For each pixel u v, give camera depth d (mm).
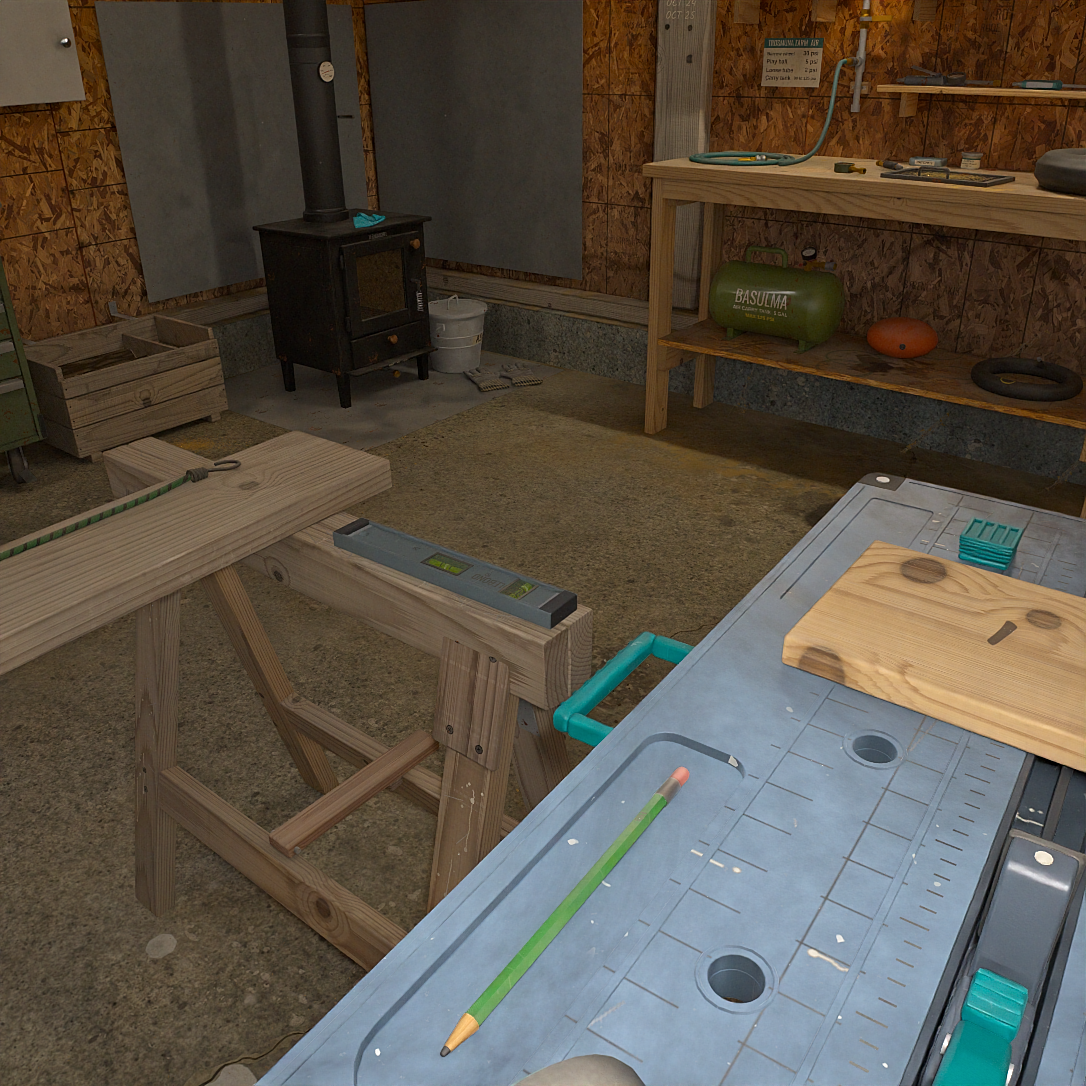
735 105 3266
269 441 1237
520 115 3804
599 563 2499
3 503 2894
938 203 2451
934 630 508
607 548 2573
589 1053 315
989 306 2993
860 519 675
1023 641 496
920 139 2934
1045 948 307
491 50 3772
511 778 1765
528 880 391
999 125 2779
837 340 3128
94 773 1784
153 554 970
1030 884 306
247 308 4019
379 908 1495
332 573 1059
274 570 1140
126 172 3486
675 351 3210
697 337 3175
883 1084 302
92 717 1938
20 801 1715
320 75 3312
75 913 1485
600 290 3918
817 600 577
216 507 1065
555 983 346
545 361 4091
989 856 388
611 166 3666
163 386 3305
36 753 1837
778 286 2948
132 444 1347
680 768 440
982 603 531
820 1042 316
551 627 898
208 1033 1297
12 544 997
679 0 3185
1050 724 435
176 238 3723
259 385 3886
